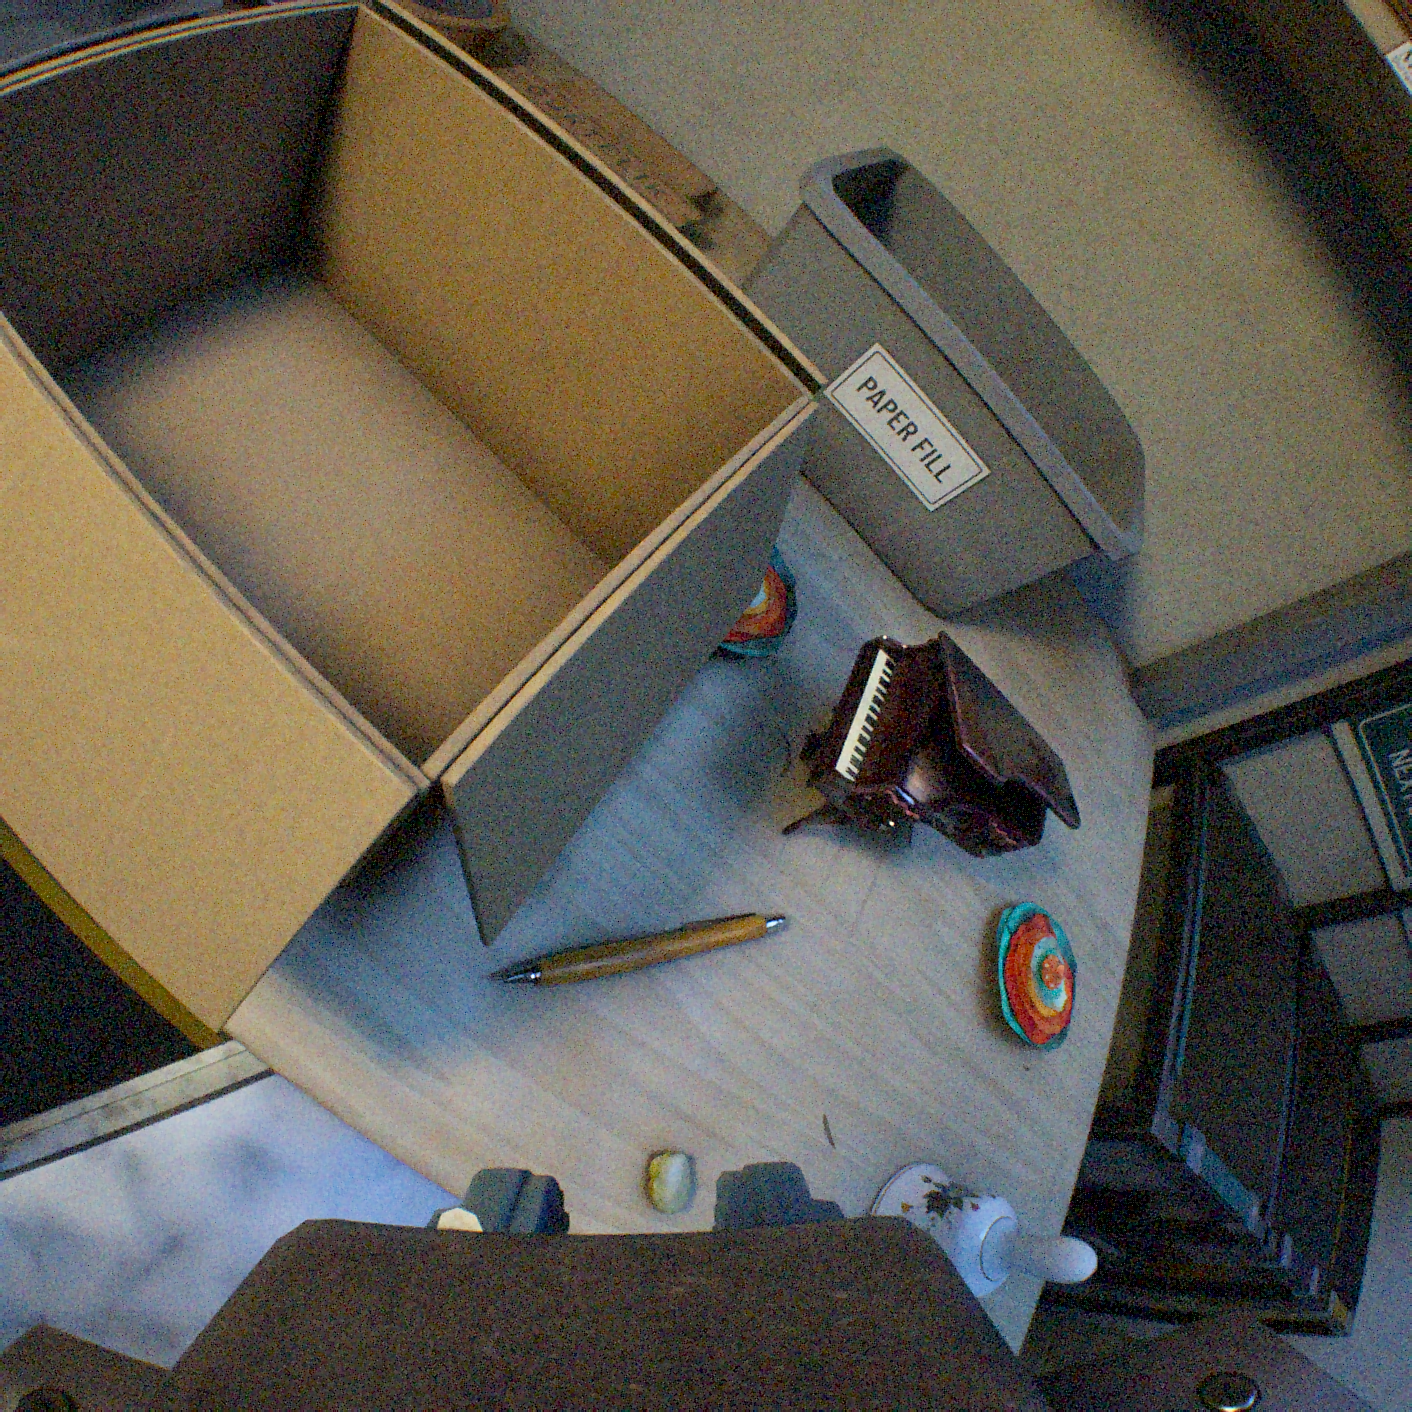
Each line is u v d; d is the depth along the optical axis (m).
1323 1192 0.726
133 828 0.135
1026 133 0.435
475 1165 0.246
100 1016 0.781
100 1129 0.637
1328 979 0.826
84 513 0.112
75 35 0.210
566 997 0.289
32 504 0.111
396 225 0.269
